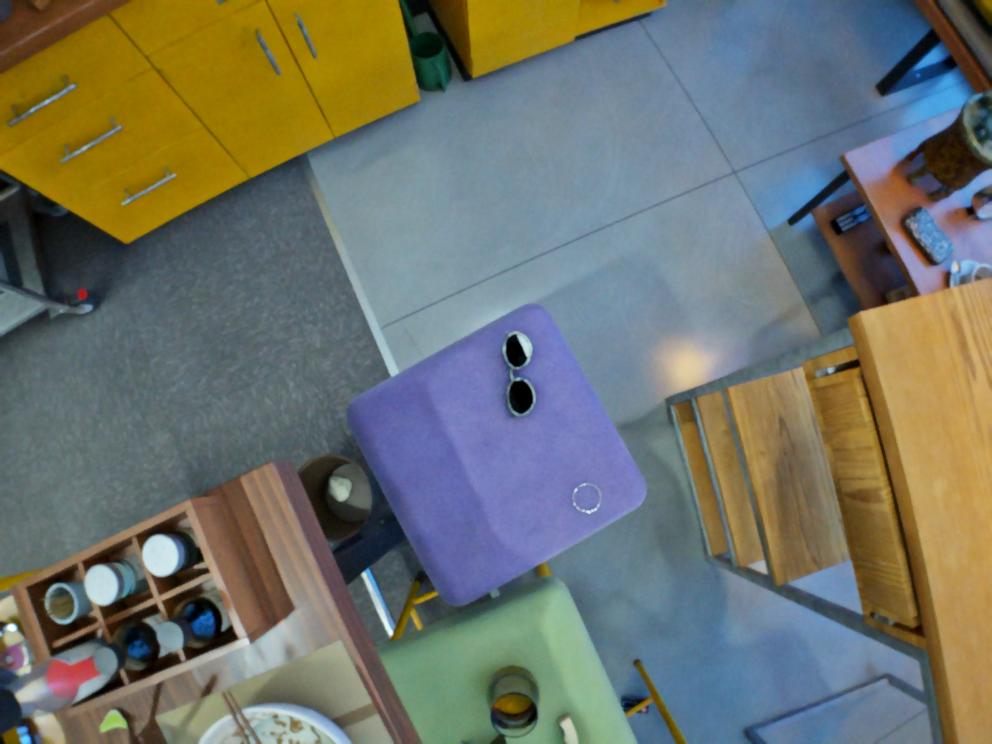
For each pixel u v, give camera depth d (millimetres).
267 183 1767
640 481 926
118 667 478
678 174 1768
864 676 1570
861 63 1831
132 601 591
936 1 1416
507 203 1754
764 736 1551
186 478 1651
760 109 1800
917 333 702
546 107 1797
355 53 1370
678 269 1728
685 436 1602
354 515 1634
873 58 1835
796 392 1204
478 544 900
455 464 914
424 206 1754
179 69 1144
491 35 1533
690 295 1718
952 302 708
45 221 1759
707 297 1717
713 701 1568
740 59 1825
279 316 1712
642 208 1753
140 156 1330
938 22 1436
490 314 1711
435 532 903
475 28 1477
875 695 1562
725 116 1795
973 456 681
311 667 588
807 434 1192
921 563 672
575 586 1613
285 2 1117
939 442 683
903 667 1571
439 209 1752
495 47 1593
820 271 1729
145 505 1640
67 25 881
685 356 1695
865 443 751
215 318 1712
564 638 883
